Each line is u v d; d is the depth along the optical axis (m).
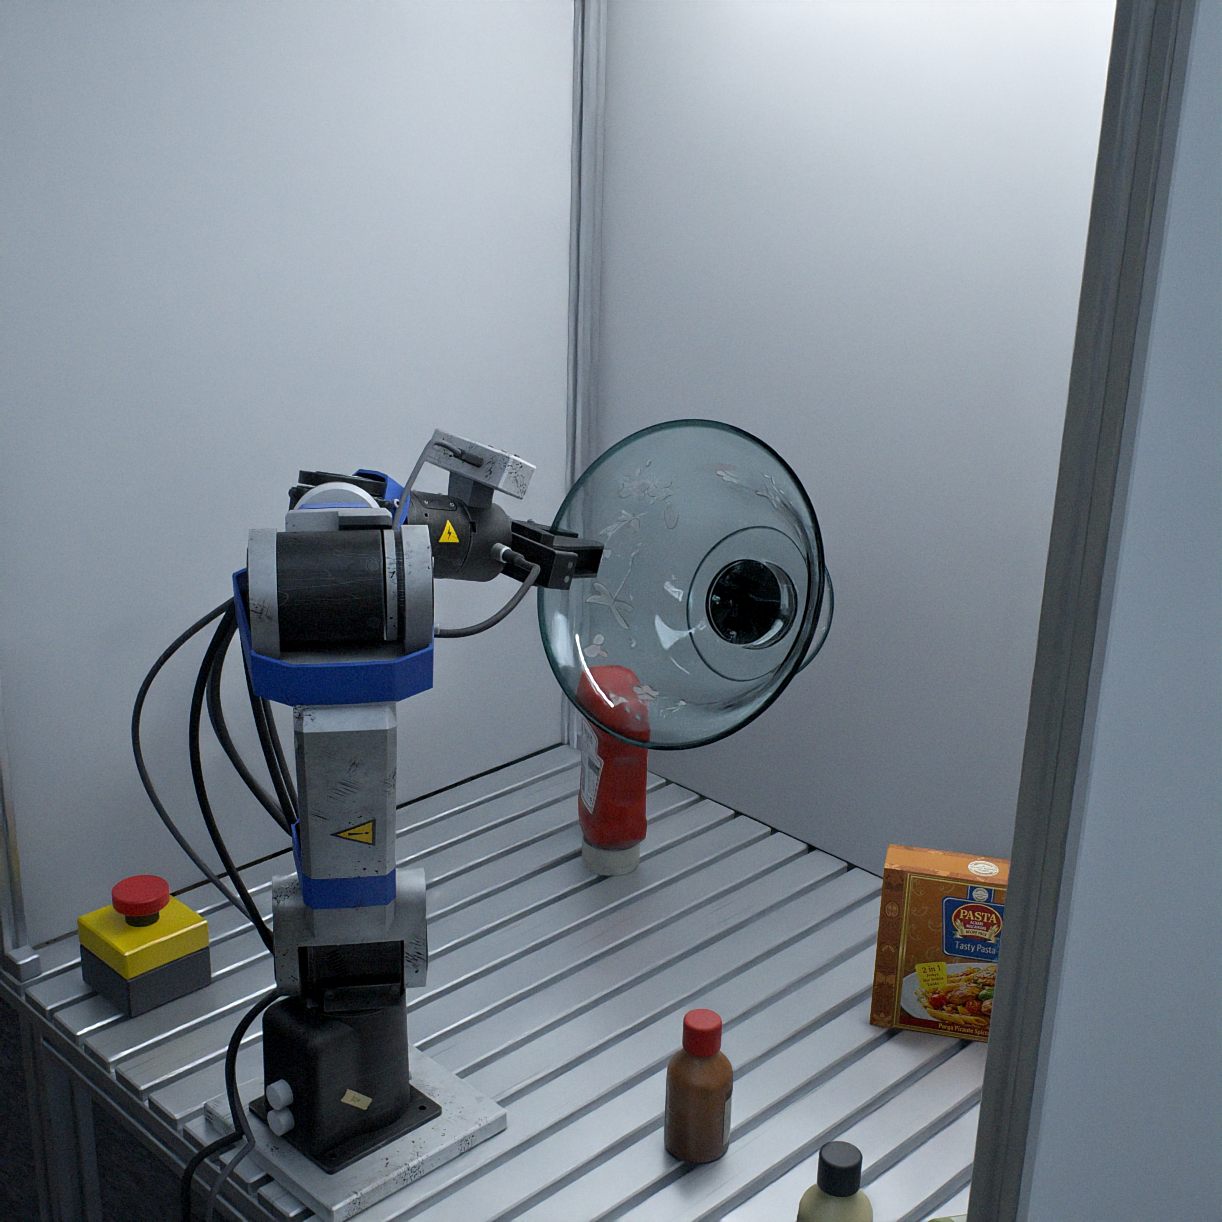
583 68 1.450
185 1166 1.154
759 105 1.346
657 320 1.478
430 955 1.316
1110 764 0.567
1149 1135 0.684
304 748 0.877
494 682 1.586
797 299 1.364
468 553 1.177
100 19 1.149
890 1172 1.091
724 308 1.421
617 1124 1.128
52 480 1.215
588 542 1.258
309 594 0.858
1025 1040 0.603
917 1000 1.226
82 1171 1.343
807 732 1.465
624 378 1.523
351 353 1.369
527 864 1.448
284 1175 1.056
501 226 1.444
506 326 1.478
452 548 1.165
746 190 1.375
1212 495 0.566
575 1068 1.184
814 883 1.436
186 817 1.378
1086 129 1.156
